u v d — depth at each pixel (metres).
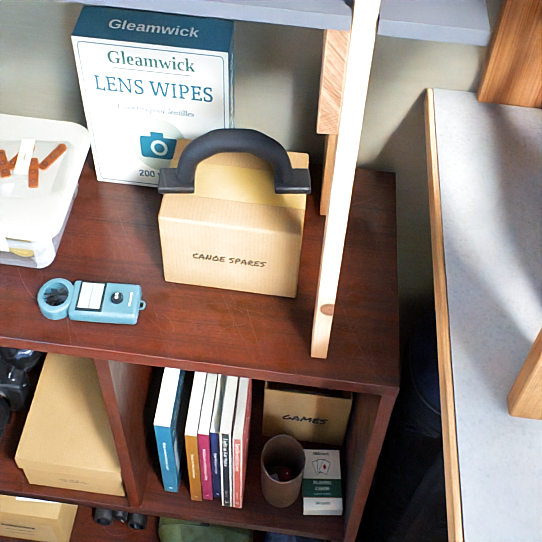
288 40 0.886
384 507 1.311
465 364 0.673
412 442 1.143
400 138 0.970
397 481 1.235
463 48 0.866
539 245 0.761
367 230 0.929
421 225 1.079
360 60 0.539
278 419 1.161
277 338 0.828
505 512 0.592
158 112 0.870
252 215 0.799
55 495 1.133
